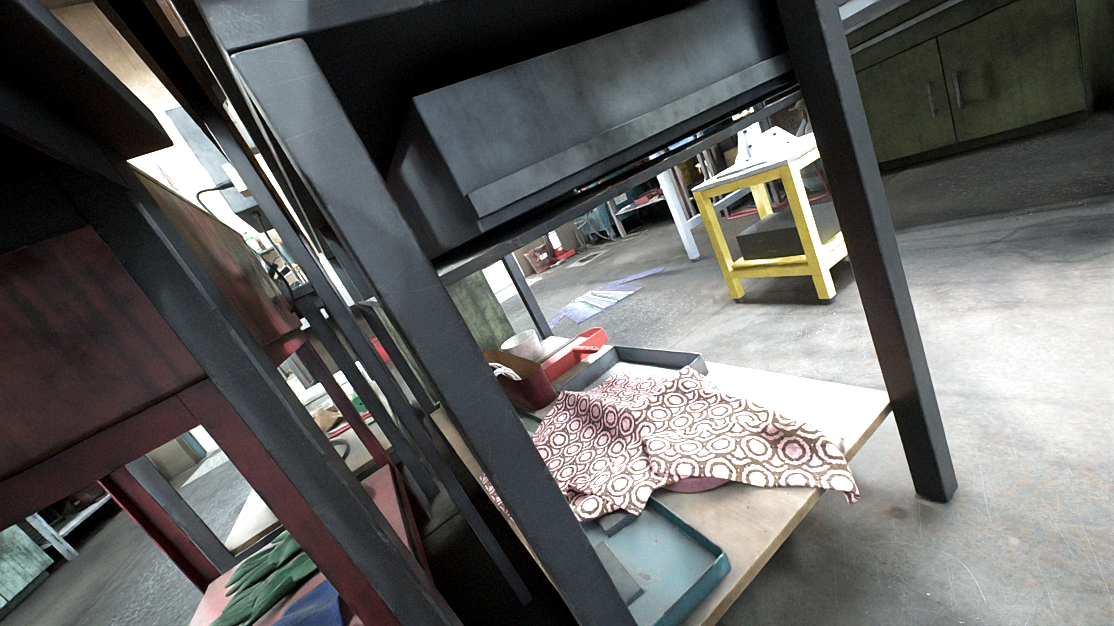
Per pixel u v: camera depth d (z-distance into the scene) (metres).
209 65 0.272
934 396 0.583
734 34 0.469
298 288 1.096
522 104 0.359
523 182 0.350
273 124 0.230
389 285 0.259
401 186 0.484
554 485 0.316
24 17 0.174
